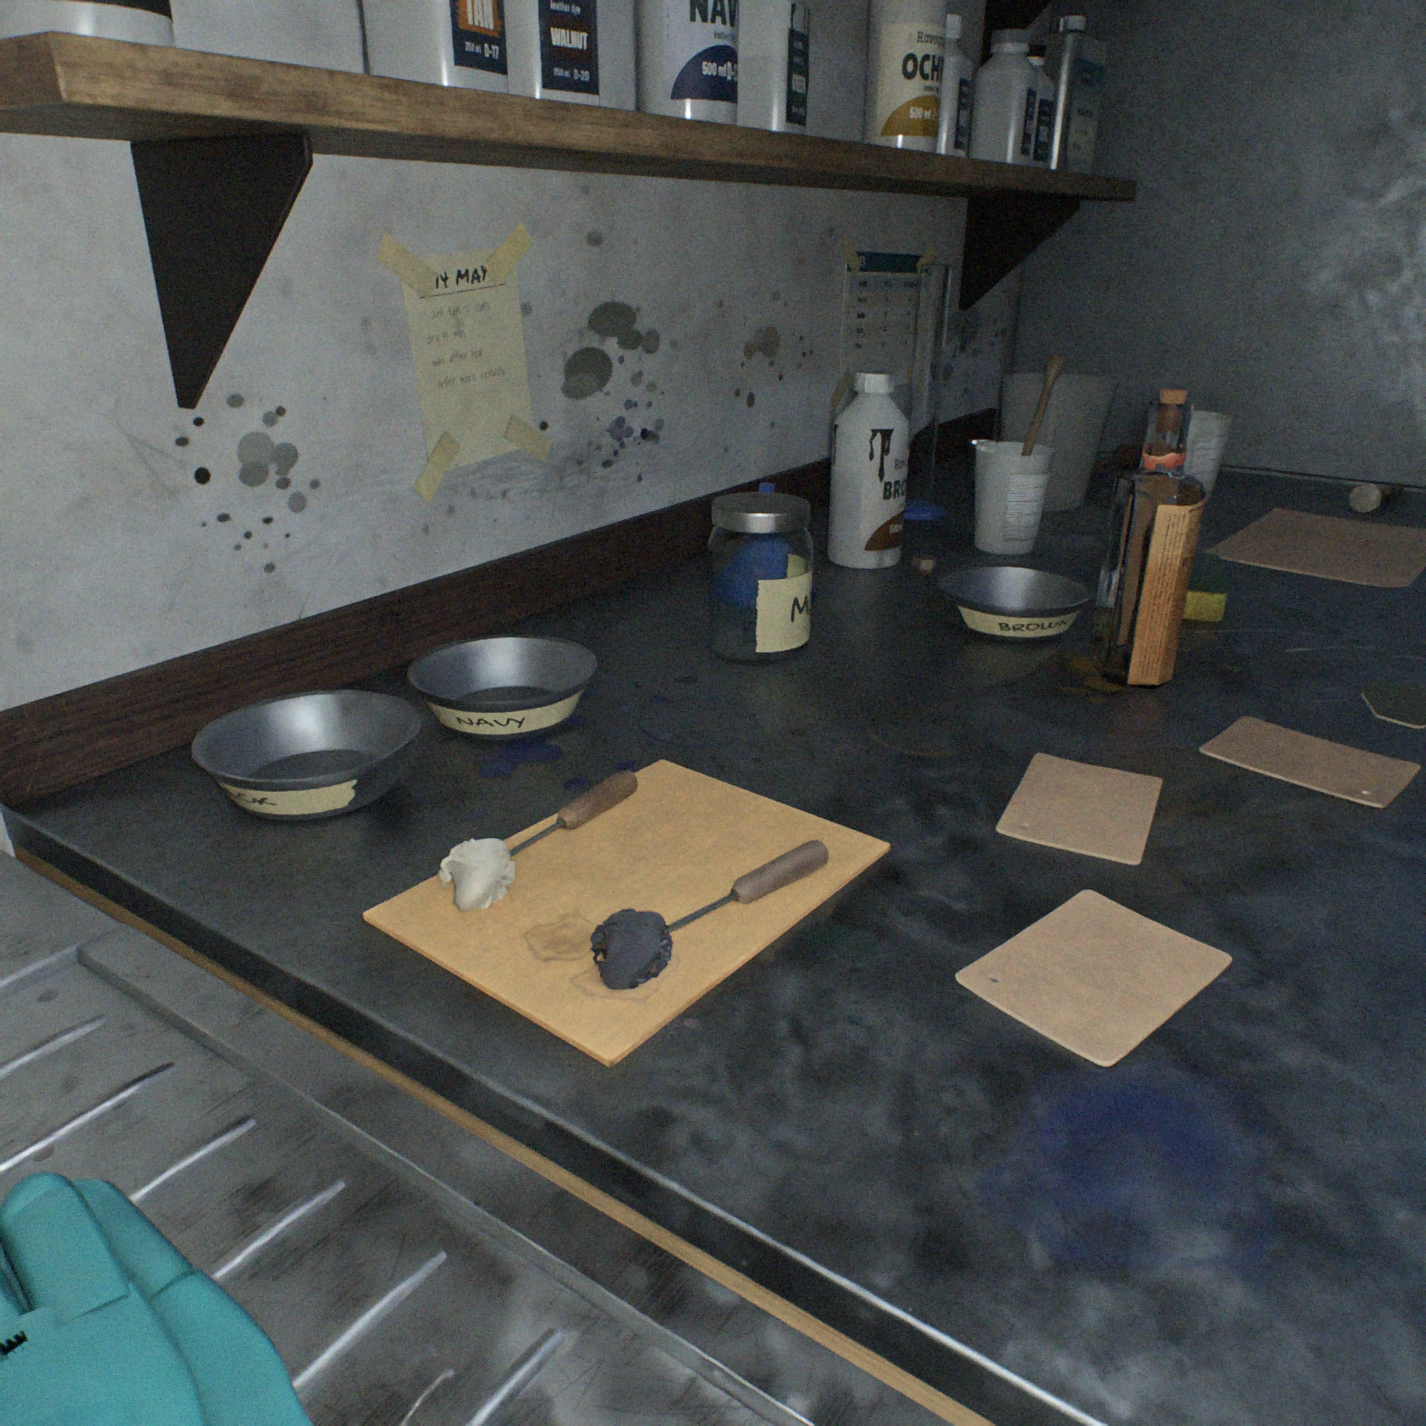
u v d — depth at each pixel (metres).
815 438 1.199
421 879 0.518
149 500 0.611
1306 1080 0.400
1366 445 1.360
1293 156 1.306
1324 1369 0.298
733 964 0.454
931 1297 0.317
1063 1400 0.290
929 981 0.451
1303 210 1.318
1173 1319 0.311
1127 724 0.688
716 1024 0.425
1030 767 0.627
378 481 0.735
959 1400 0.309
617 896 0.499
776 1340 0.305
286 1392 0.292
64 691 0.593
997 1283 0.321
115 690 0.606
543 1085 0.394
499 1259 0.337
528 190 0.783
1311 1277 0.324
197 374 0.588
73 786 0.600
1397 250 1.279
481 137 0.530
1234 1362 0.300
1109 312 1.477
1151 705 0.716
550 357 0.840
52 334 0.551
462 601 0.805
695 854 0.533
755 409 1.089
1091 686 0.743
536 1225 0.339
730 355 1.032
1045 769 0.625
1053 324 1.522
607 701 0.714
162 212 0.560
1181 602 0.721
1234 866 0.535
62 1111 0.391
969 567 0.891
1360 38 1.236
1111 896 0.510
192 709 0.647
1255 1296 0.318
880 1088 0.394
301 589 0.705
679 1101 0.387
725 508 0.743
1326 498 1.283
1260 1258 0.330
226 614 0.666
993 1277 0.323
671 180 0.906
